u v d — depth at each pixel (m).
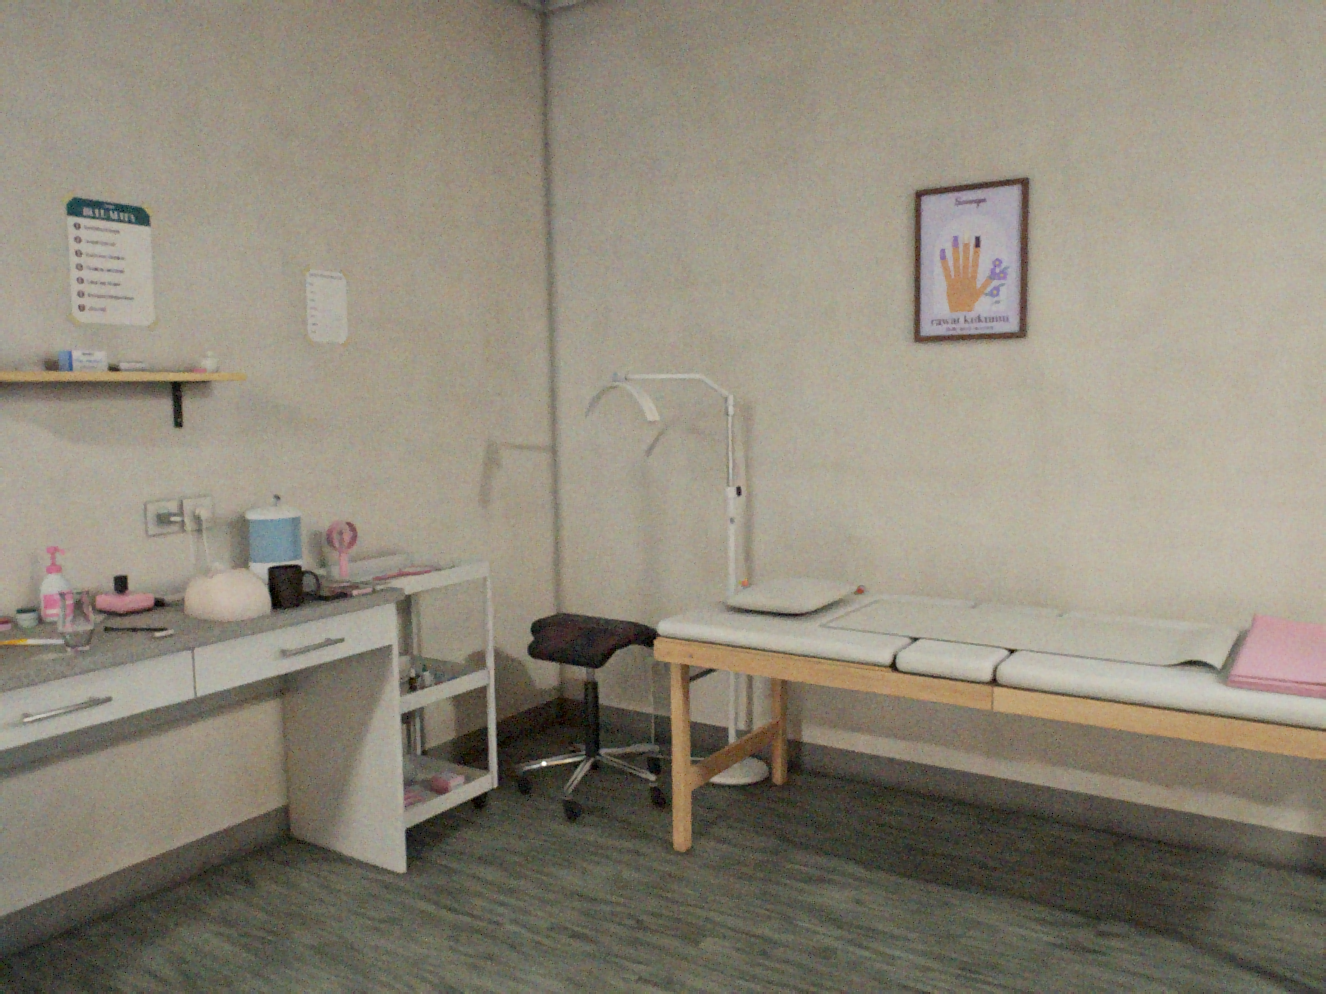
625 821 3.214
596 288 3.929
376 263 3.337
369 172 3.301
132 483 2.702
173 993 2.324
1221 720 2.177
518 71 3.853
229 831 2.973
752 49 3.504
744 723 3.736
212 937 2.562
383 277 3.363
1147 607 2.984
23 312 2.469
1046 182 3.036
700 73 3.617
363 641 2.724
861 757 3.502
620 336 3.888
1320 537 2.742
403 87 3.403
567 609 4.132
